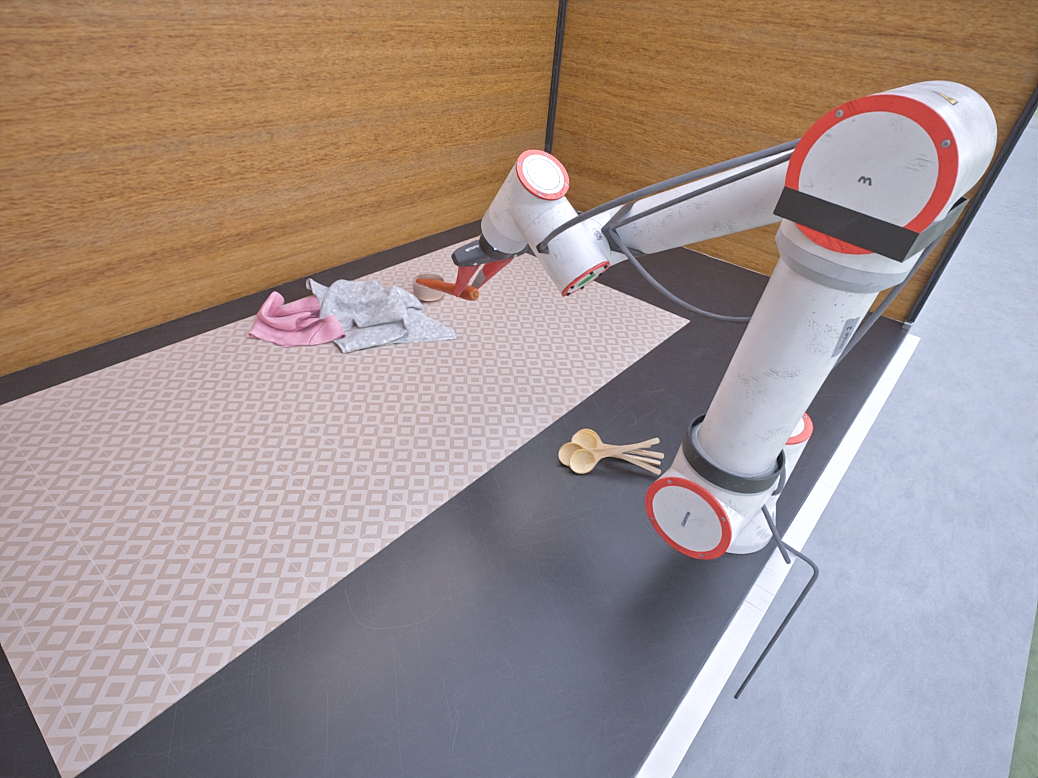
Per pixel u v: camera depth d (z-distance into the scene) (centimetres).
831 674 164.7
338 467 94.5
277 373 114.1
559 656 71.2
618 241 76.5
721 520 66.7
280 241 139.4
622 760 62.3
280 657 68.8
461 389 113.9
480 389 114.3
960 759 148.5
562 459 98.6
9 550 77.8
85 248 109.2
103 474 89.9
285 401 107.3
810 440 108.6
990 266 429.9
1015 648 175.3
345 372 115.9
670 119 168.7
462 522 87.2
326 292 134.5
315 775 59.2
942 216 45.0
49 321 110.1
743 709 155.1
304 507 87.2
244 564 78.5
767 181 63.7
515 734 63.6
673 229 74.0
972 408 277.6
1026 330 348.6
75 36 94.8
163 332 123.6
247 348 120.5
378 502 89.0
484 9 154.7
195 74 110.3
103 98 101.2
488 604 76.3
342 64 131.5
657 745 64.0
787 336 53.9
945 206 41.2
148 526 82.5
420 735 62.9
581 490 94.2
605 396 115.6
